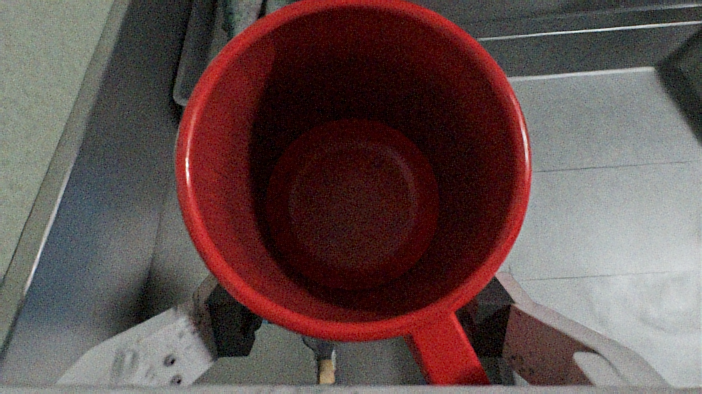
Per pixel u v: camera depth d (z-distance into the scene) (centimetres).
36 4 26.3
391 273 15.1
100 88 29.2
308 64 9.8
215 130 8.2
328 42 8.9
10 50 23.8
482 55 7.3
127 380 5.8
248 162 11.4
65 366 23.3
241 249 8.7
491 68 7.2
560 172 35.9
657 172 35.3
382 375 28.3
